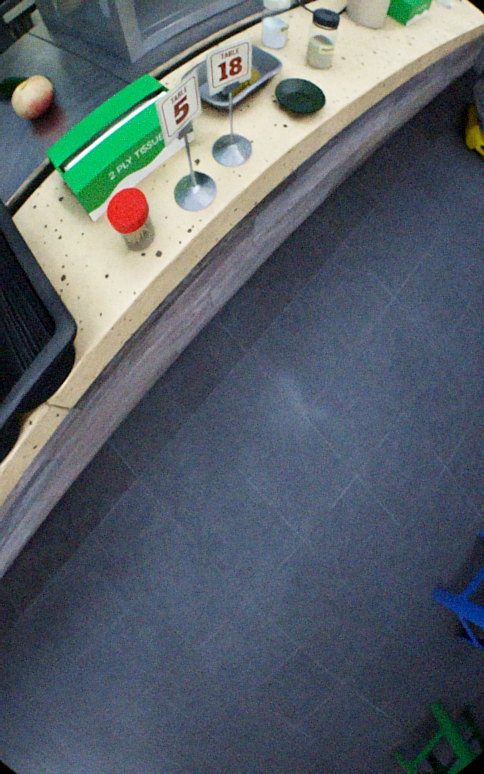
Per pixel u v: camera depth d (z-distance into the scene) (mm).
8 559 1127
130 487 1246
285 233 1296
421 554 1198
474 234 1372
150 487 1245
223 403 1281
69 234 462
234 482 1246
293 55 510
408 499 1228
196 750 1084
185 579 1201
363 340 1307
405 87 1031
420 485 1234
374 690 1118
